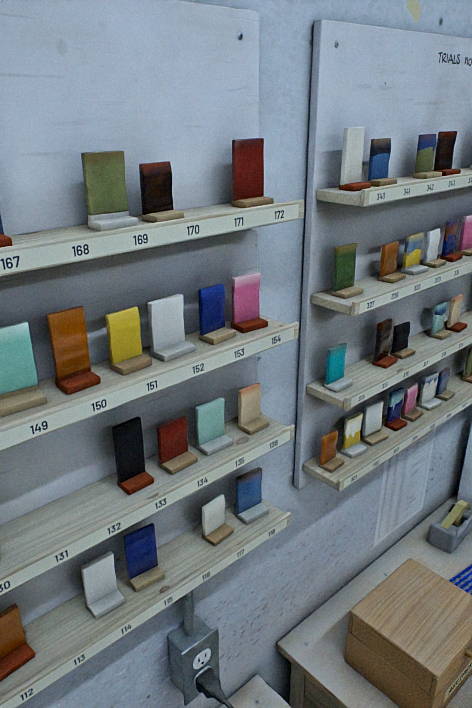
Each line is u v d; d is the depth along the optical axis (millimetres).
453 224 952
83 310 534
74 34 483
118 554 706
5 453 559
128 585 692
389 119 805
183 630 853
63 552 546
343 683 998
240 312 677
